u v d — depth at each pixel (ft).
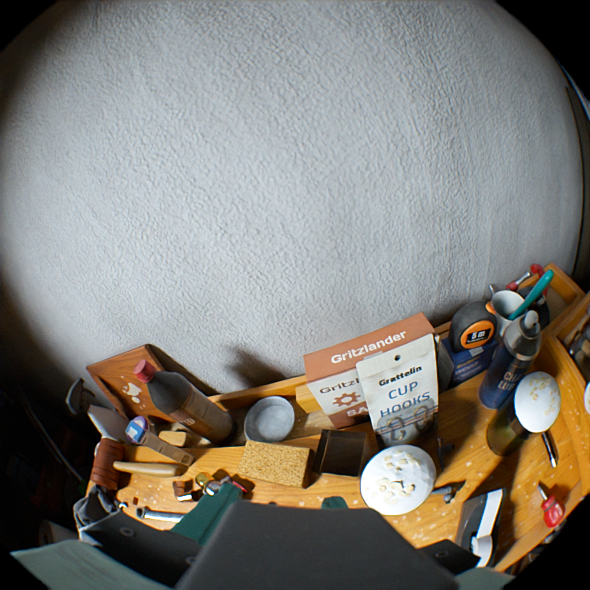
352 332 1.340
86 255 0.999
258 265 1.072
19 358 1.761
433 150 0.719
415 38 0.384
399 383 0.737
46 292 1.121
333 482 0.811
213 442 1.310
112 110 0.591
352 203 0.897
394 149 0.746
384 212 0.918
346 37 0.452
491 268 1.051
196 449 1.224
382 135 0.718
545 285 0.476
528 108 0.365
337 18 0.388
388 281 1.123
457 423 0.734
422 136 0.687
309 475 0.866
